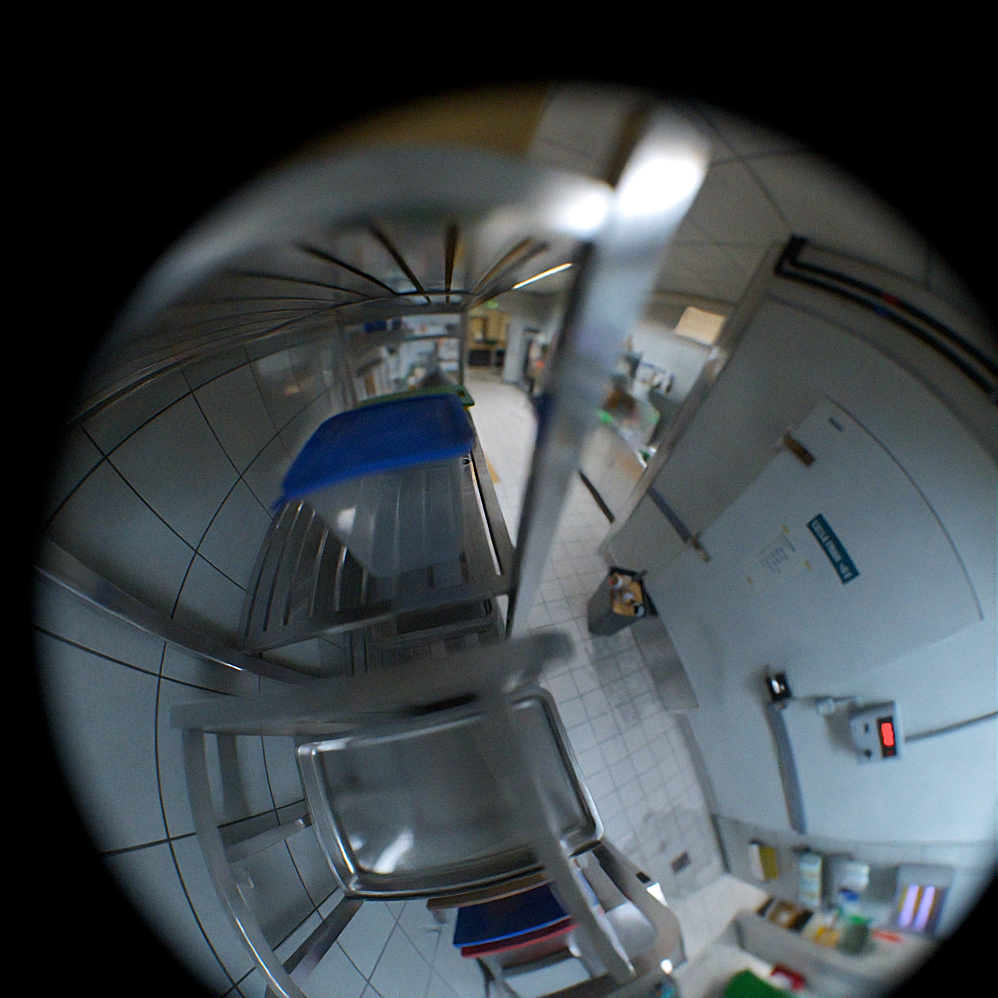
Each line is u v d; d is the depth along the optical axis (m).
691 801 1.307
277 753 0.182
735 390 0.673
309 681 0.317
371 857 0.183
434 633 0.492
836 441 0.345
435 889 0.169
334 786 0.231
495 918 0.269
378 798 0.252
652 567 1.666
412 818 0.253
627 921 0.316
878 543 0.309
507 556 0.349
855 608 0.431
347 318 0.240
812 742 0.613
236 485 0.157
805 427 0.435
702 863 0.991
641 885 0.145
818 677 0.590
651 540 1.609
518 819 0.298
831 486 0.433
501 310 2.911
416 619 0.569
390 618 0.272
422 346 3.109
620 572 1.637
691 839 1.124
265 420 0.182
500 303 2.733
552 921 0.252
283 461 0.284
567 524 2.396
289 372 0.189
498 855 0.253
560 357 0.076
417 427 0.171
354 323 0.294
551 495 0.155
